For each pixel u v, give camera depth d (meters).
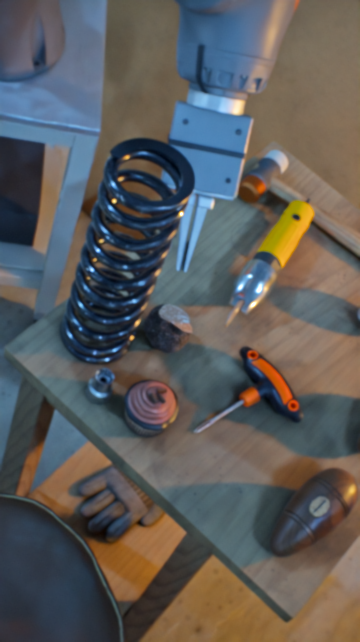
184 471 1.117
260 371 1.188
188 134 0.998
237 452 1.149
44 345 1.159
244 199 1.361
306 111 1.822
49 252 1.798
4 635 1.027
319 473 1.111
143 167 2.103
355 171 1.817
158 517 1.550
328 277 1.334
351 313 1.310
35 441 1.327
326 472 1.106
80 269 1.077
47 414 1.276
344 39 1.720
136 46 1.980
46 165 2.020
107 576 1.484
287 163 1.396
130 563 1.504
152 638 1.768
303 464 1.164
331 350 1.267
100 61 1.614
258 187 1.344
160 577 1.282
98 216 0.984
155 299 1.238
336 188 1.855
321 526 1.073
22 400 1.247
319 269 1.338
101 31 1.654
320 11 1.723
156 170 2.086
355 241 1.349
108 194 0.956
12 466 1.404
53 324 1.178
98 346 1.147
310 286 1.317
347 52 1.727
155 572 1.507
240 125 0.997
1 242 1.885
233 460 1.142
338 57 1.740
